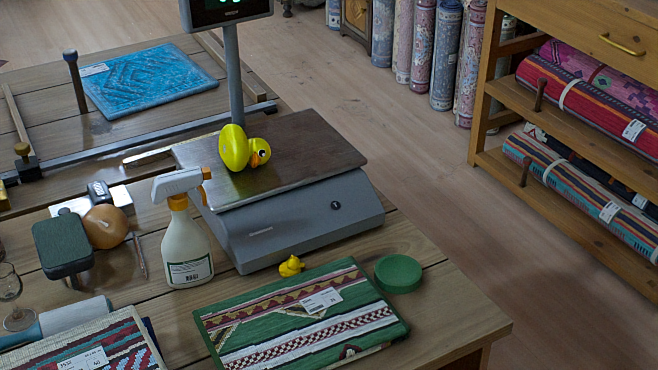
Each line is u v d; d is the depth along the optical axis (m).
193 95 1.821
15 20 4.207
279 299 1.174
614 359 2.127
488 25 2.585
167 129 1.643
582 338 2.194
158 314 1.181
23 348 1.028
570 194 2.572
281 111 1.751
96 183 1.383
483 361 1.222
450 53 3.132
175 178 1.112
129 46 2.059
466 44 3.024
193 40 2.087
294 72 3.637
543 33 2.737
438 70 3.199
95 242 1.279
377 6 3.488
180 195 1.132
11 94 1.769
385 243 1.319
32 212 1.458
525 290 2.363
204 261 1.208
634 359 2.126
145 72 1.896
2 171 1.556
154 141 1.647
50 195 1.483
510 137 2.808
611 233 2.486
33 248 1.319
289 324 1.129
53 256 1.165
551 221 2.596
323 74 3.616
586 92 2.406
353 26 3.827
